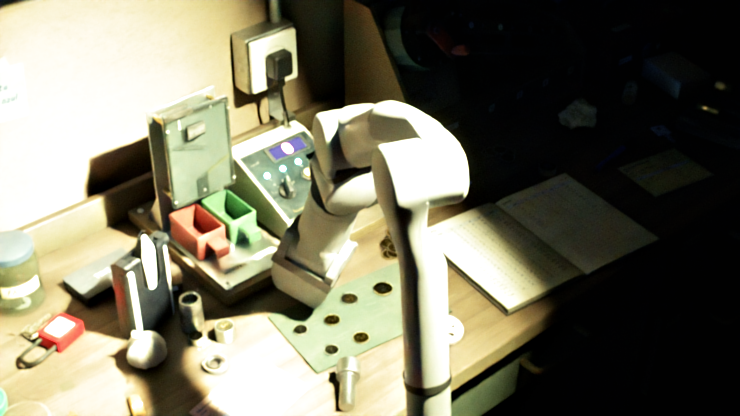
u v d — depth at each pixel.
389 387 1.328
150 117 1.443
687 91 1.880
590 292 1.486
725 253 1.781
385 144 0.984
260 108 1.732
